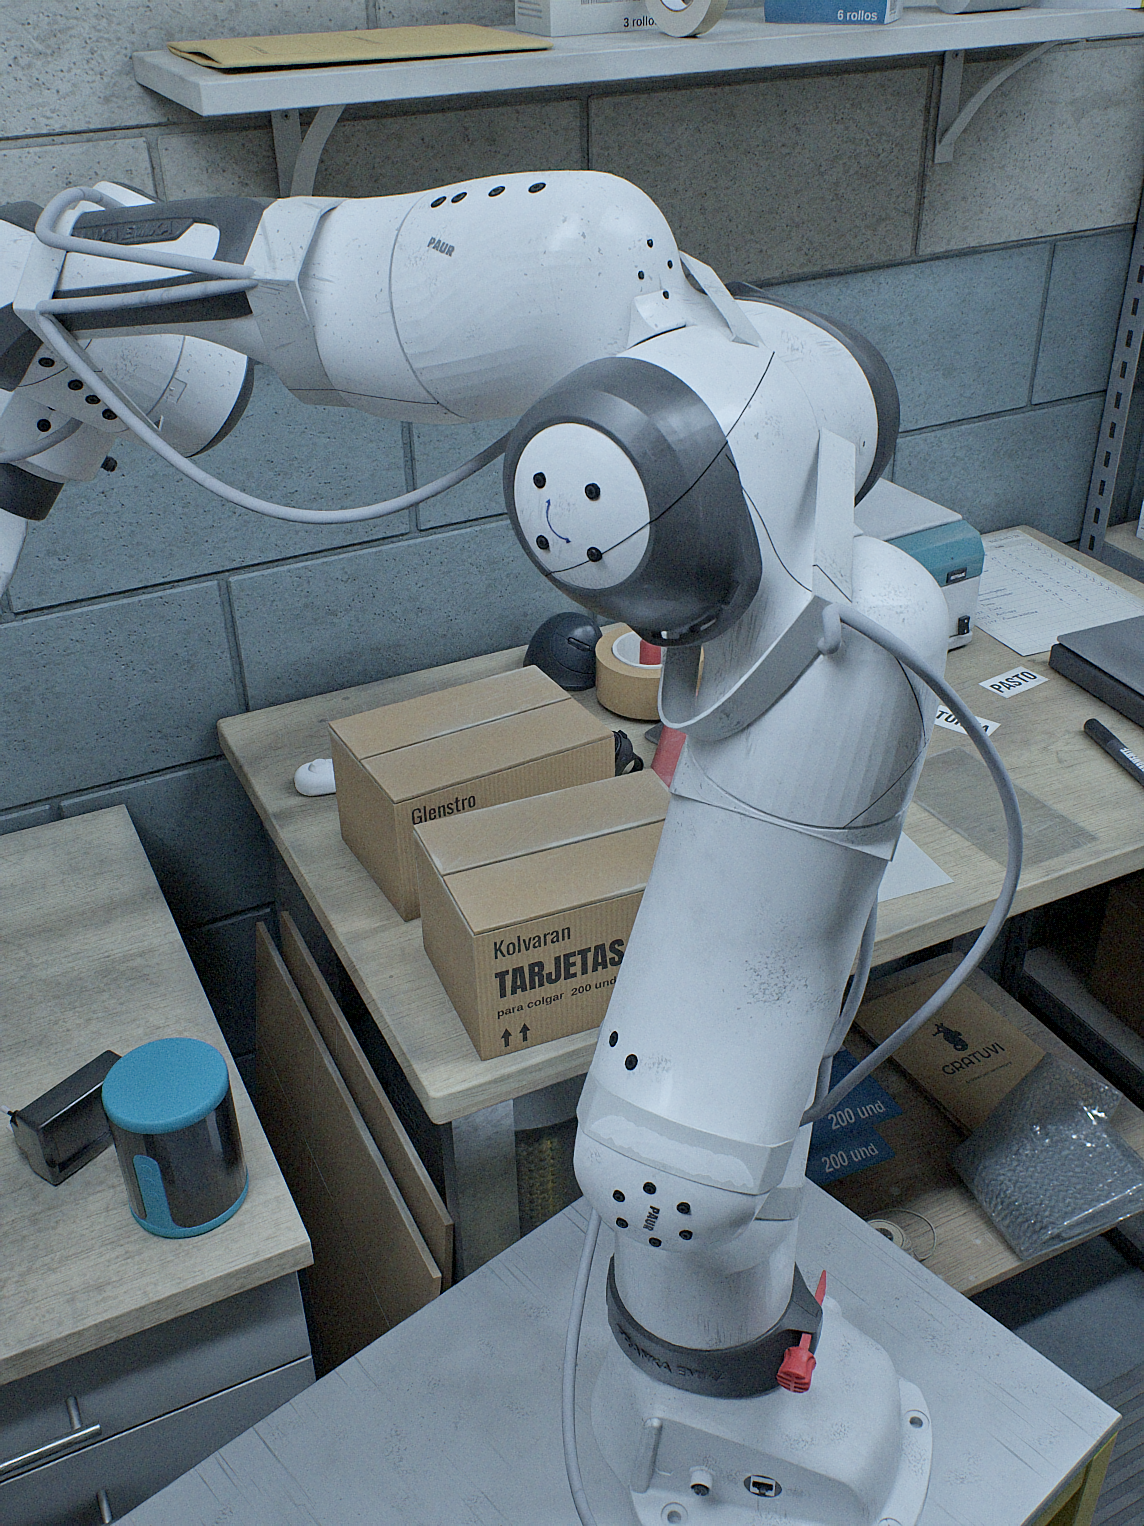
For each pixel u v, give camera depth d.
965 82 1.524
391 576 1.498
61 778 1.441
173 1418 1.055
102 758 1.451
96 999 1.227
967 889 1.216
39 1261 0.998
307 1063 1.456
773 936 0.683
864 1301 1.052
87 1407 1.011
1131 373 1.774
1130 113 1.637
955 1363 1.008
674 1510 0.915
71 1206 1.039
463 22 1.272
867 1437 0.890
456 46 1.091
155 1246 1.007
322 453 1.402
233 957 1.637
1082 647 1.490
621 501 0.567
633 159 1.401
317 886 1.238
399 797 1.133
